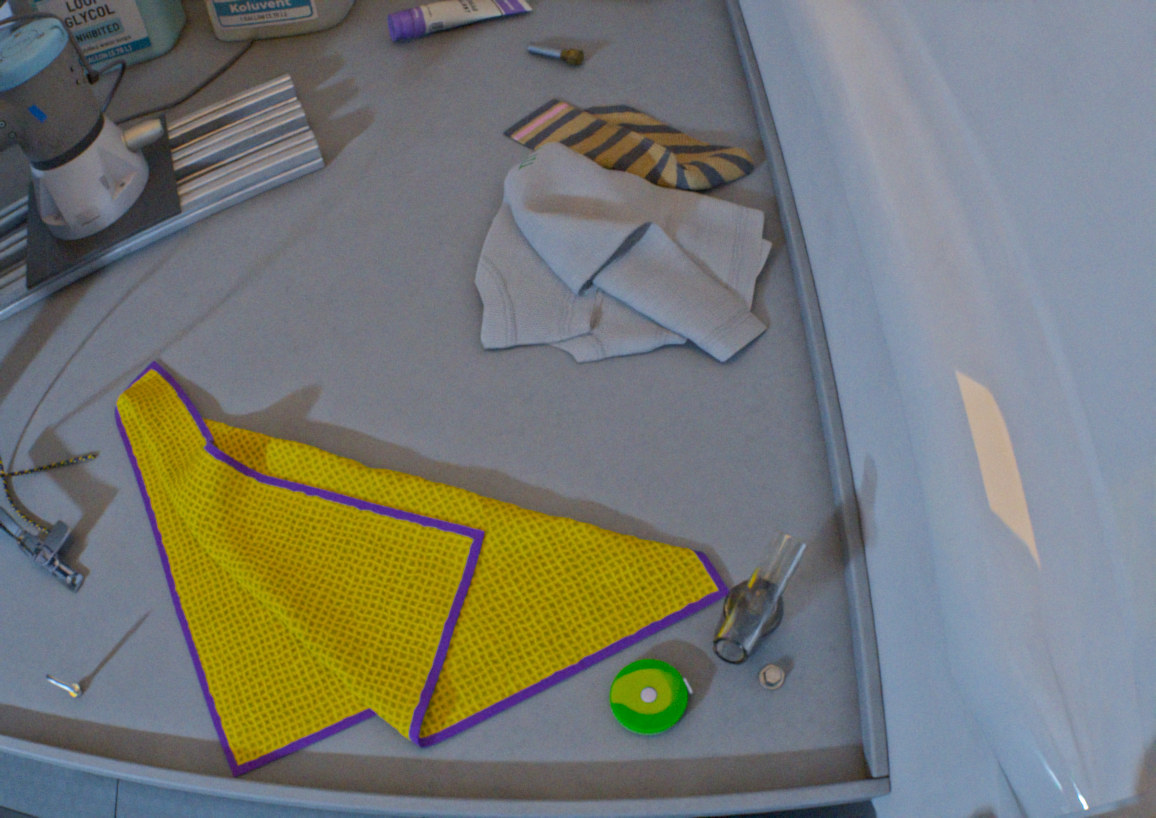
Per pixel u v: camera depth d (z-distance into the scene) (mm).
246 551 563
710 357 656
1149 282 224
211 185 741
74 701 514
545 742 507
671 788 489
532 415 633
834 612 546
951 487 317
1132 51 212
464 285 700
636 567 560
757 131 797
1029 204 305
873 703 492
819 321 647
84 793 1239
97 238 706
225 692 521
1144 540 229
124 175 715
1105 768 232
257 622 548
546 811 466
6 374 671
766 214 736
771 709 513
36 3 799
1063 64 259
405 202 755
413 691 514
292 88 821
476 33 901
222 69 891
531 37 892
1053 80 269
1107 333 253
